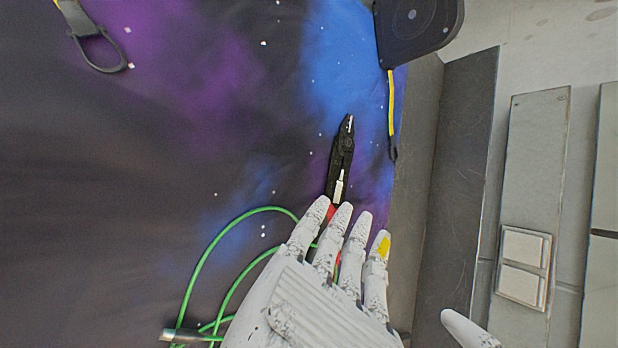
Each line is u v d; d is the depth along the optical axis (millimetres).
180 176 154
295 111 211
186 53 152
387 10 258
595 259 254
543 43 340
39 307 115
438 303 369
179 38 148
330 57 236
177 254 155
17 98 106
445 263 371
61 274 119
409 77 345
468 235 350
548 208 284
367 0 272
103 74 126
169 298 153
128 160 135
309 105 222
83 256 125
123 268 136
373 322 90
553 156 288
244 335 51
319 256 121
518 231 301
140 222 141
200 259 165
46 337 117
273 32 192
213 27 162
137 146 138
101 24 124
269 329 52
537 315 277
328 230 144
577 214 286
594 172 266
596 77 289
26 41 107
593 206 262
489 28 407
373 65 284
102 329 131
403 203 354
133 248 139
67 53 116
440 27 219
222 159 171
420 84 369
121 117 132
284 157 207
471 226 348
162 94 144
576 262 280
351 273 122
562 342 278
